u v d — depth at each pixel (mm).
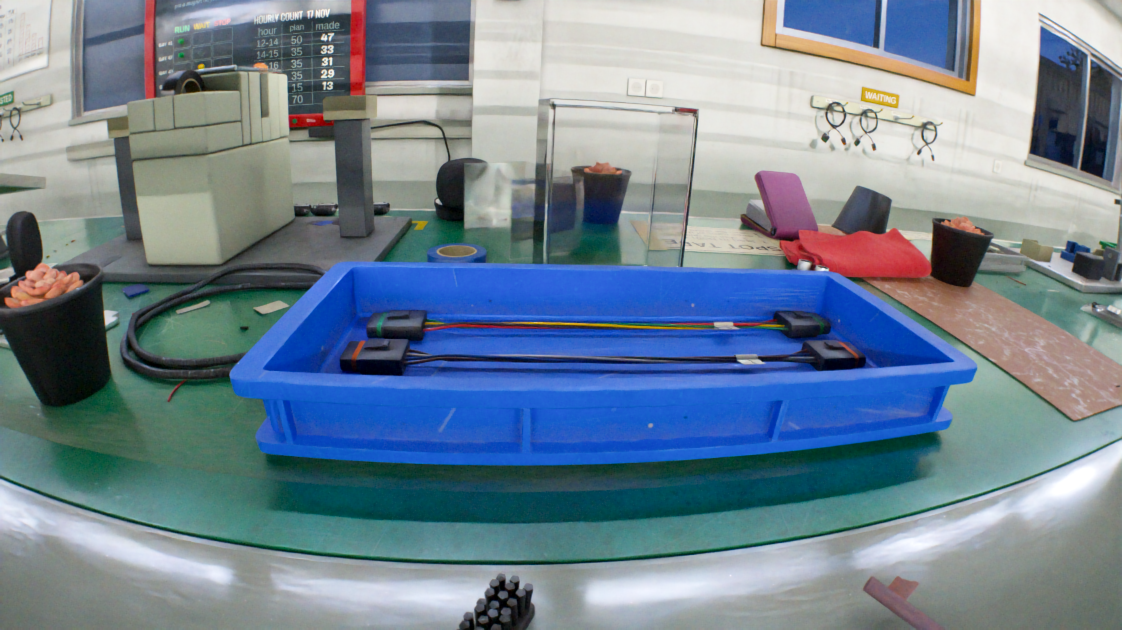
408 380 222
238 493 203
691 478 239
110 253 492
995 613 139
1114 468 202
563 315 397
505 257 569
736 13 2247
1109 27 2258
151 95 2019
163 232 444
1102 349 375
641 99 2376
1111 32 2273
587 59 2290
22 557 126
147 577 147
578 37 2249
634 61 2308
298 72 2099
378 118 2306
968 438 258
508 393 222
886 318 325
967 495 211
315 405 226
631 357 324
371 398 218
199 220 444
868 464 244
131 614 128
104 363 262
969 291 537
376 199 2444
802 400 247
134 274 436
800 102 2427
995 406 290
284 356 248
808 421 253
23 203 2181
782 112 2441
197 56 2002
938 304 486
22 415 212
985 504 203
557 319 395
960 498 209
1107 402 274
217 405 266
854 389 239
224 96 440
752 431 251
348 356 298
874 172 2592
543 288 388
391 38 2216
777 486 231
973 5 2238
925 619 137
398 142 2356
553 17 2207
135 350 302
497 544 195
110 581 138
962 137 2548
